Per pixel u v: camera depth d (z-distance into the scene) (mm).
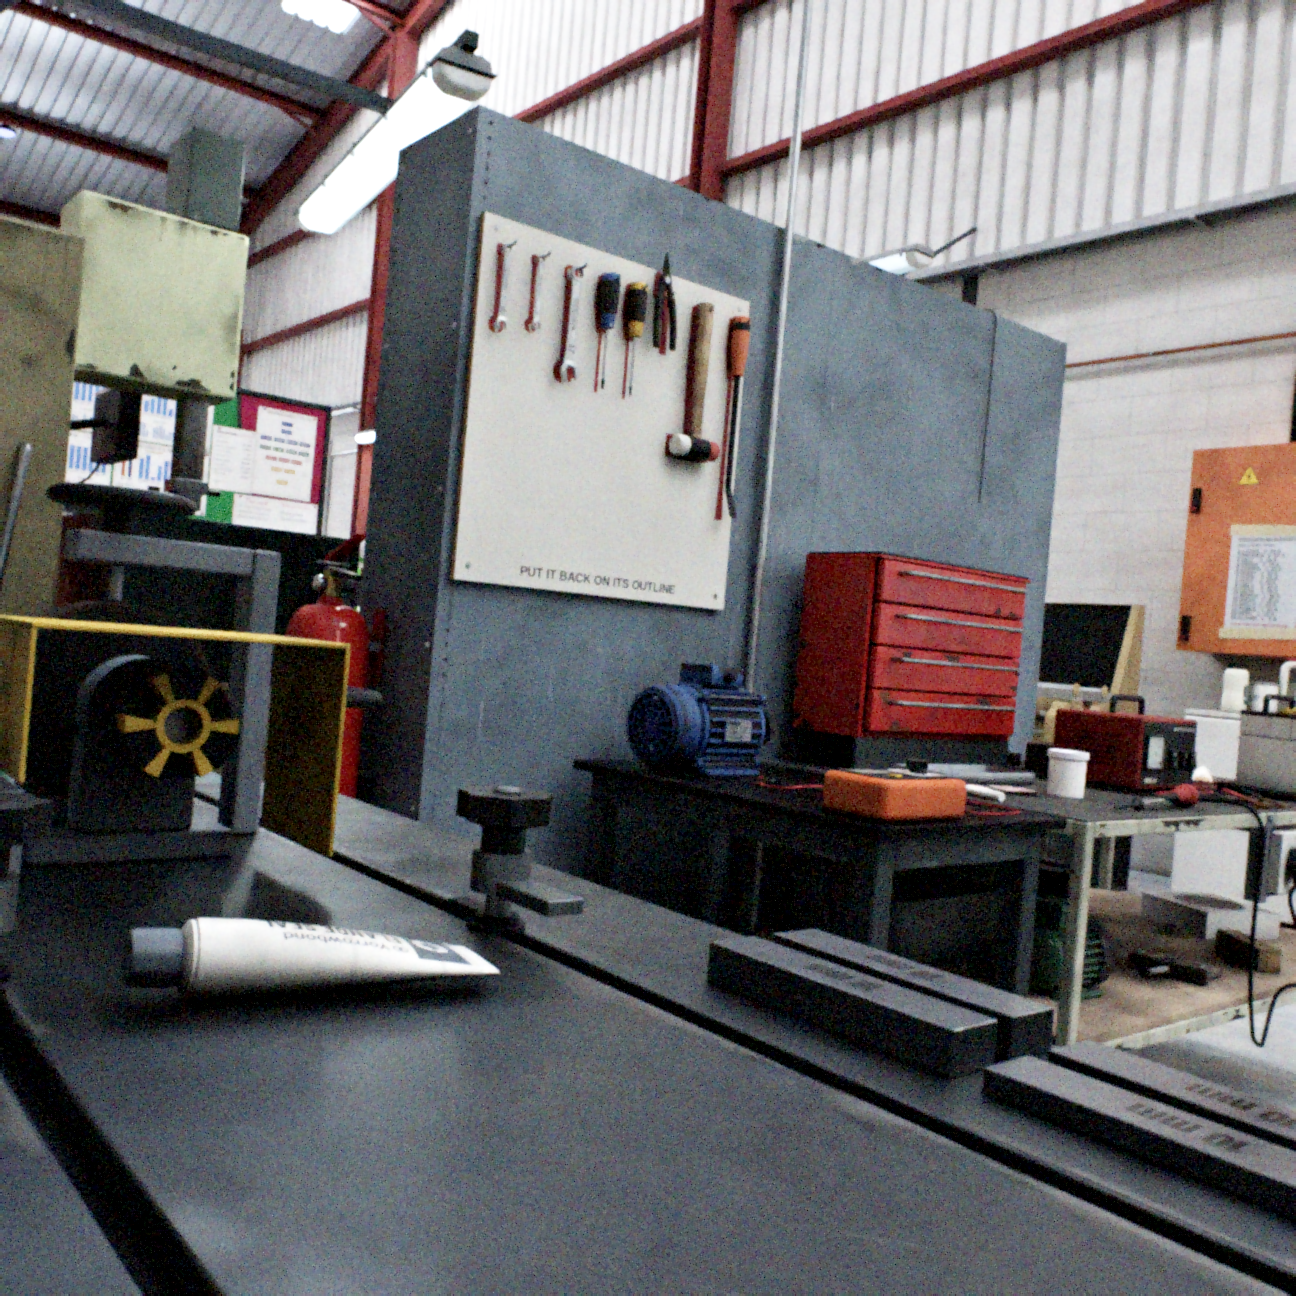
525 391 2081
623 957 600
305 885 699
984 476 2955
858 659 2379
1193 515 5505
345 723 2061
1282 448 5217
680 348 2295
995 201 6926
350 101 3265
